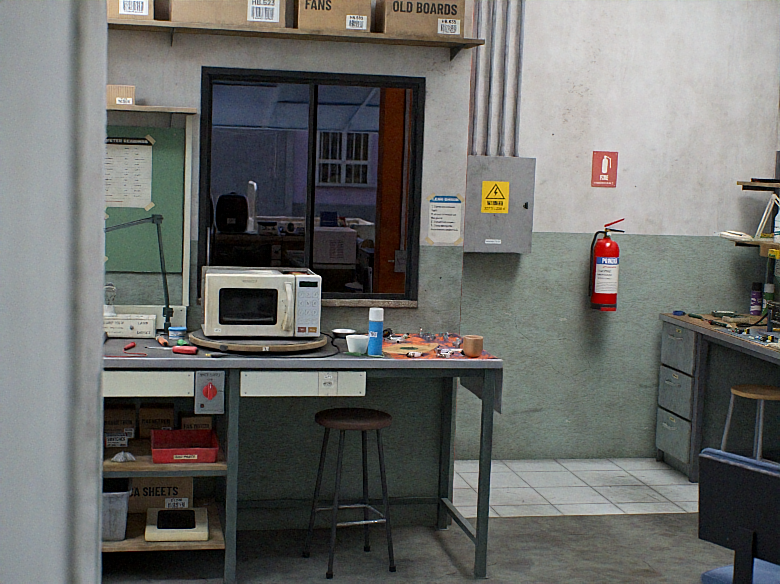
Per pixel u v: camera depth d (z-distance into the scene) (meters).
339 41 5.503
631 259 7.208
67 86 1.026
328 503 5.698
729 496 3.728
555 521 6.014
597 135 7.080
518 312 7.111
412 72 5.599
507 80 6.902
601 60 7.033
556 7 6.946
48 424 0.841
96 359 2.267
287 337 5.137
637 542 5.730
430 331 5.757
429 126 5.643
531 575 5.224
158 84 5.390
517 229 6.904
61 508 1.022
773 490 3.596
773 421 6.930
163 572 5.095
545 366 7.181
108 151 5.364
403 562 5.330
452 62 5.630
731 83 7.201
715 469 3.758
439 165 5.673
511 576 5.203
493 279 7.059
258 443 5.660
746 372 6.863
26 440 0.661
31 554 0.706
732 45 7.175
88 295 2.251
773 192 7.313
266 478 5.686
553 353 7.182
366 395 5.733
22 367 0.630
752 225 7.330
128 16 5.077
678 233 7.245
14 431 0.590
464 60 5.639
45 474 0.817
